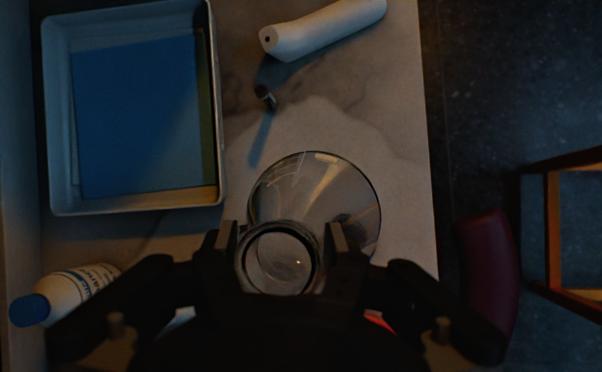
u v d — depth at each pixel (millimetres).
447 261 1378
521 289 1350
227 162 541
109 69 556
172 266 177
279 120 535
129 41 555
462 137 1379
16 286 522
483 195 1368
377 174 519
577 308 1054
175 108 544
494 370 137
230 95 543
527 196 1353
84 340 131
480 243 587
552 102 1349
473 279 590
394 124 518
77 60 561
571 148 1340
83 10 568
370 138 521
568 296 1104
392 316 182
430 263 510
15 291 520
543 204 1347
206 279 154
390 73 520
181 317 496
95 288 489
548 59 1353
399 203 515
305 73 532
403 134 516
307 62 532
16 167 535
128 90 552
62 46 565
